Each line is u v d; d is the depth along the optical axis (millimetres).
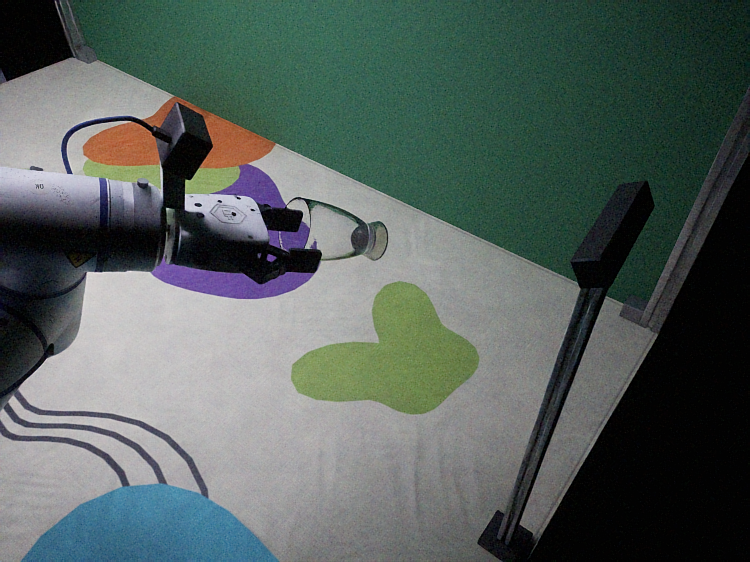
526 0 1077
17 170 625
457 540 949
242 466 1029
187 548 935
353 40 1353
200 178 1594
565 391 671
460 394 1137
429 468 1032
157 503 984
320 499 991
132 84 1932
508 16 1111
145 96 1882
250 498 991
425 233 1455
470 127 1291
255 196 1545
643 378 1533
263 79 1601
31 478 1011
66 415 1094
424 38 1241
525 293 1321
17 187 606
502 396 1135
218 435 1070
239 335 1227
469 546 943
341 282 1336
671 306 1191
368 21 1301
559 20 1061
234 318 1259
